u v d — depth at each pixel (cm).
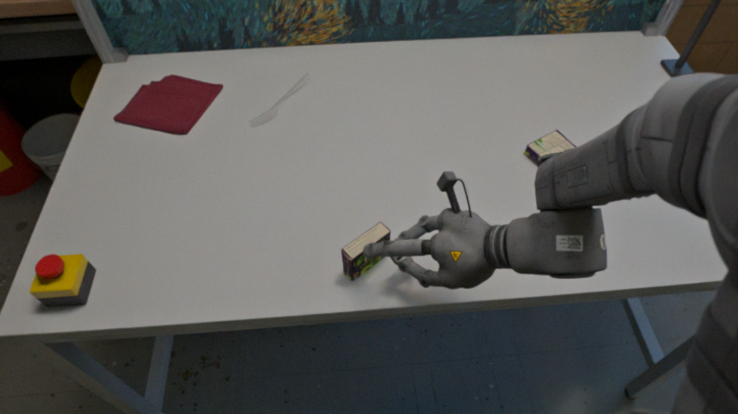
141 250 86.3
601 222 55.8
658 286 82.0
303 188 95.1
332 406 148.0
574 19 124.5
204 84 114.0
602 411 146.8
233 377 153.3
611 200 46.0
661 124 28.7
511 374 153.9
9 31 128.7
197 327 79.3
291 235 88.3
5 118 182.7
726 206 18.6
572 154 47.0
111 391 104.0
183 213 91.4
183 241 87.5
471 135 104.1
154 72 117.6
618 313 166.6
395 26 122.0
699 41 229.5
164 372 133.8
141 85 114.6
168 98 110.3
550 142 98.7
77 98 168.2
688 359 22.9
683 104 27.0
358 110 109.0
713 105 23.9
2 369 154.2
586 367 155.2
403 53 122.1
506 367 155.3
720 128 20.4
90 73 175.2
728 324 20.3
